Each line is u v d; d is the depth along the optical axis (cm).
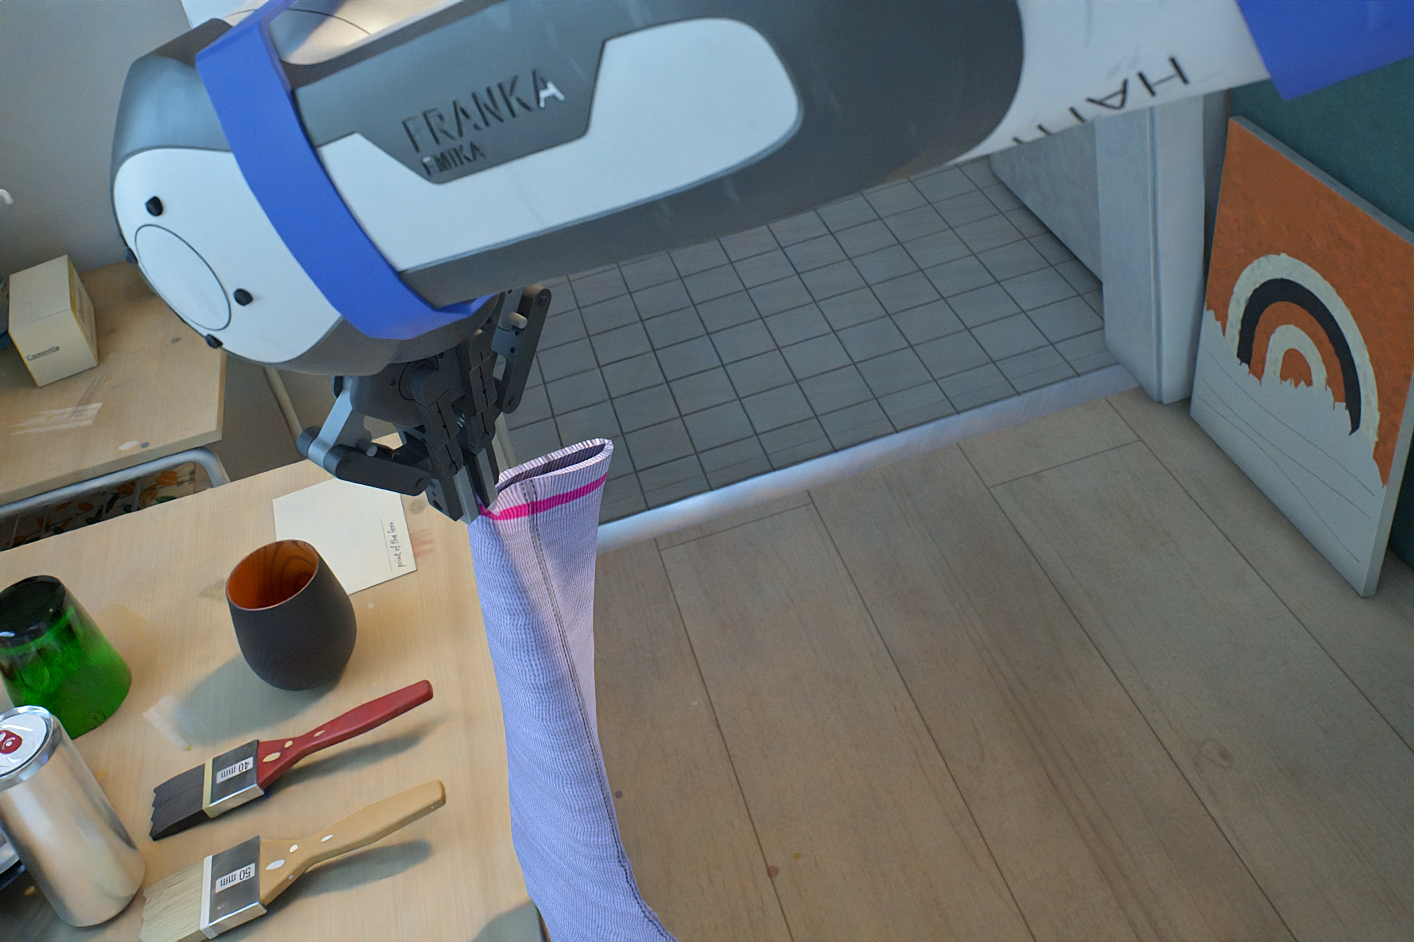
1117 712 174.8
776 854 168.1
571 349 264.7
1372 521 176.6
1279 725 168.8
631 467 232.8
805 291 264.9
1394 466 171.1
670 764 182.0
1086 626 186.8
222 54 31.5
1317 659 175.3
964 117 23.5
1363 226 168.4
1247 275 194.1
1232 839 158.1
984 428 222.8
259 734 99.9
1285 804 160.3
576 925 79.1
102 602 115.3
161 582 115.9
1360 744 164.6
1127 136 202.3
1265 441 196.9
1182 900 153.5
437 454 60.0
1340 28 22.1
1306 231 179.4
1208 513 198.9
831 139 24.4
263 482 124.4
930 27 22.6
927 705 181.5
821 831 169.4
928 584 198.5
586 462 68.8
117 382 147.2
